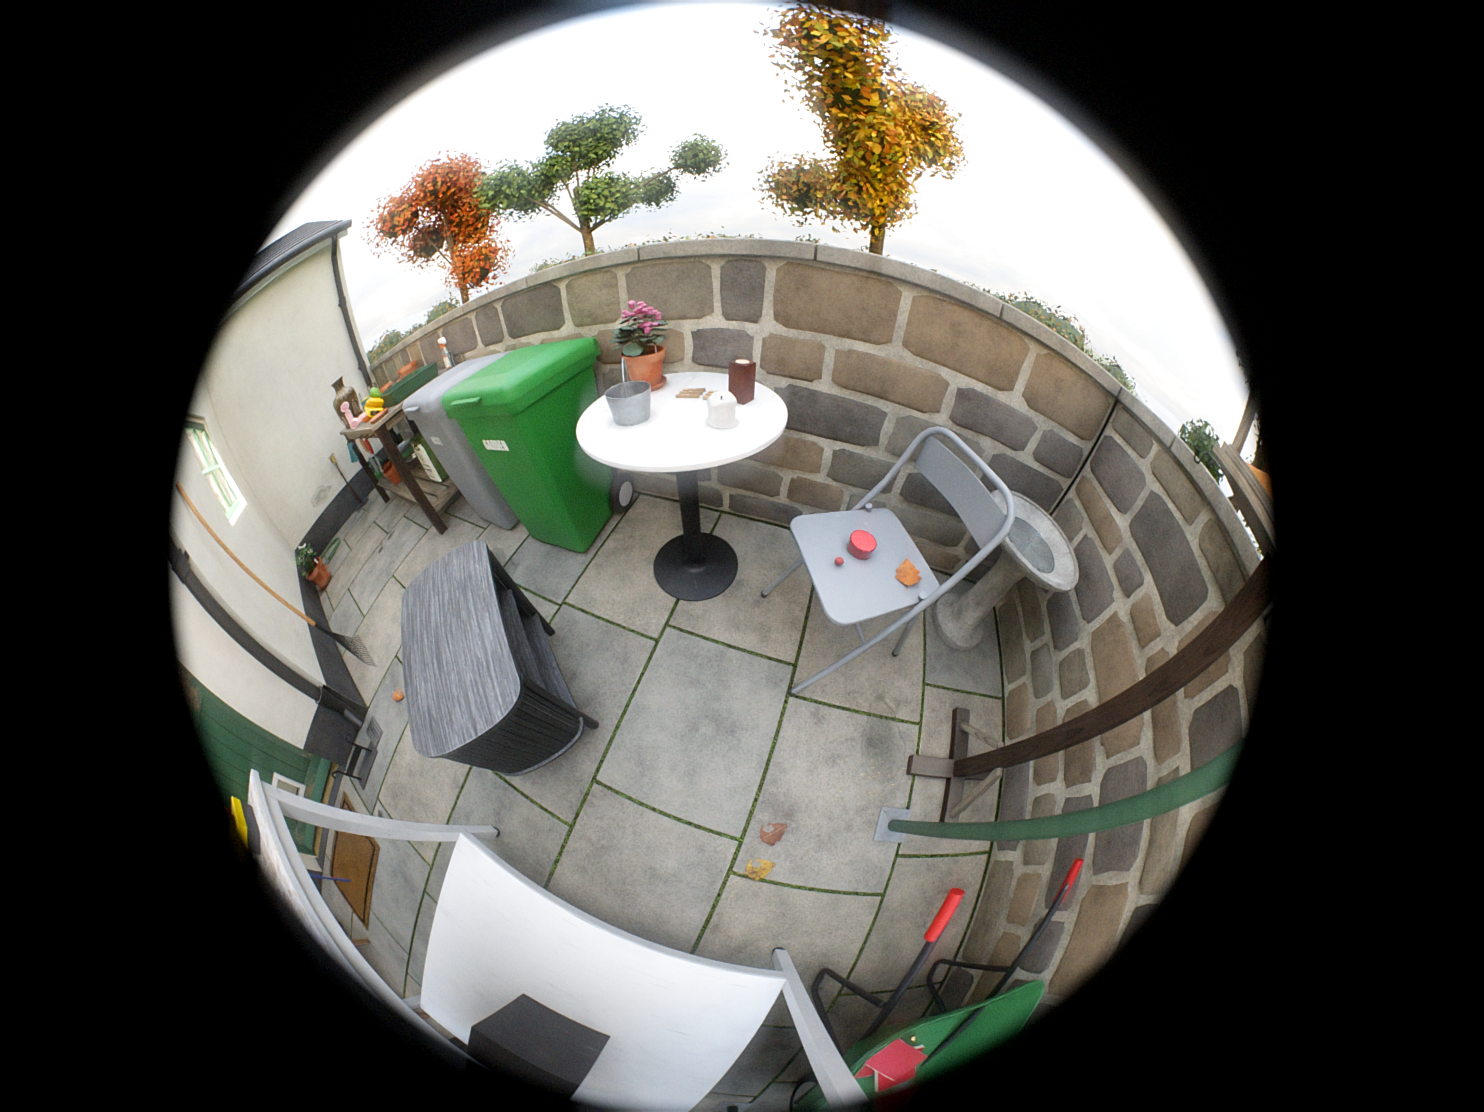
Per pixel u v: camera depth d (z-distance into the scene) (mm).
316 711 489
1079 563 671
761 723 985
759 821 778
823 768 877
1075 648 616
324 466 1329
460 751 464
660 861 687
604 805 793
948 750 857
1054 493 811
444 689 510
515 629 810
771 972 335
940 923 233
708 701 1034
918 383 828
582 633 1185
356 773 583
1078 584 663
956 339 660
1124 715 220
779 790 840
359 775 581
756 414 802
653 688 1060
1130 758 214
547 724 651
